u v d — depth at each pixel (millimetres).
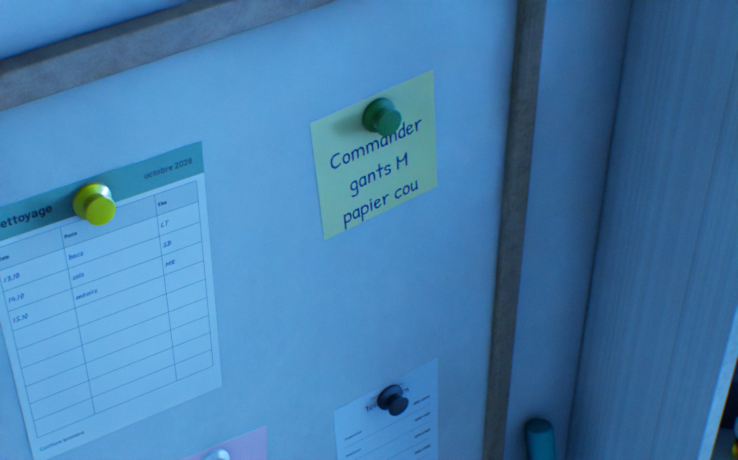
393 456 1000
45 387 752
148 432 826
